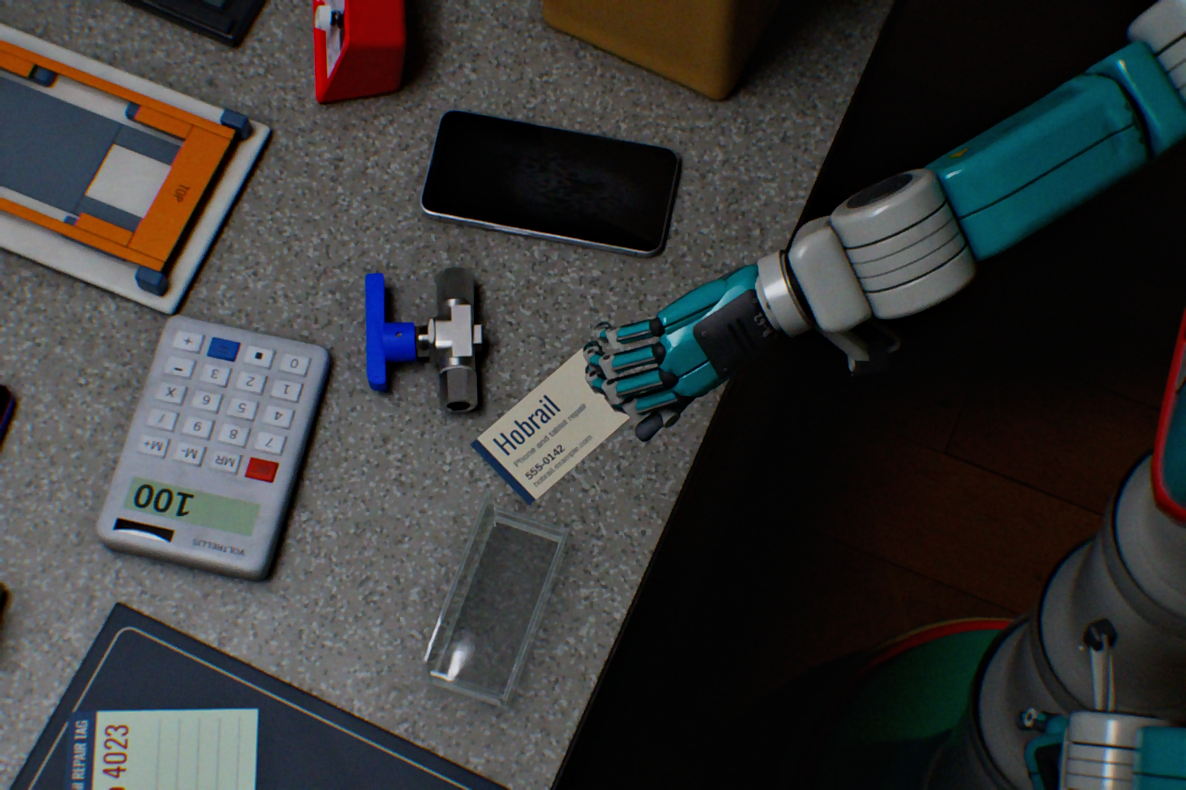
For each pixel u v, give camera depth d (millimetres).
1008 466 2368
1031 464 2368
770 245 1445
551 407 1407
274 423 1387
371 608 1363
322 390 1410
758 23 1472
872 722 2120
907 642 2175
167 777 1325
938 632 2177
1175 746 1209
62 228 1428
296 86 1488
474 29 1502
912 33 2550
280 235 1451
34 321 1432
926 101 2519
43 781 1325
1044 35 2547
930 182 1192
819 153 1467
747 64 1491
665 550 1398
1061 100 1229
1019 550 2336
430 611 1362
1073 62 2534
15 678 1351
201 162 1443
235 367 1404
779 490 2361
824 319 1211
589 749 1811
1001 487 2360
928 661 2140
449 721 1339
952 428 2384
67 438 1404
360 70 1448
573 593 1365
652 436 1263
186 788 1323
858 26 1500
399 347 1398
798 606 2317
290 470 1377
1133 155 1228
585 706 1341
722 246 1445
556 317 1429
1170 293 2435
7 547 1379
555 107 1481
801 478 2365
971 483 2362
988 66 2534
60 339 1427
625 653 1799
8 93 1475
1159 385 2398
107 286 1429
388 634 1358
